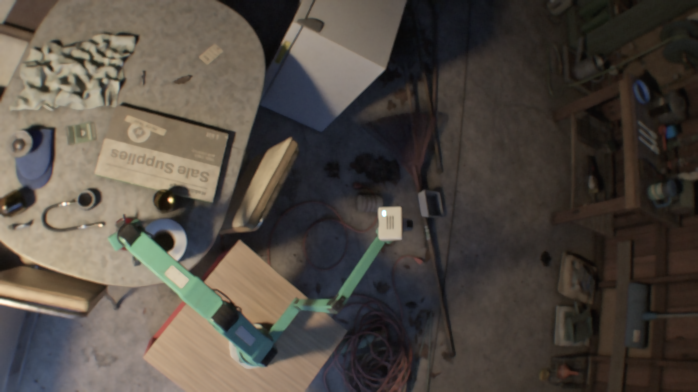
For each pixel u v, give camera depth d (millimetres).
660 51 3179
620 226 3303
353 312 2547
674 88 3002
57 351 1890
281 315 1657
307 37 1832
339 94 2201
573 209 3145
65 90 1399
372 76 1977
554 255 3279
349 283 1325
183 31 1664
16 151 1277
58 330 1912
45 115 1400
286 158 1641
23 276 1319
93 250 1401
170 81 1611
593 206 2967
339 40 1831
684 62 2749
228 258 1687
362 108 2819
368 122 2817
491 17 3506
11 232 1293
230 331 1194
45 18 1443
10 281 1208
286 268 2440
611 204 2816
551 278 3225
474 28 3388
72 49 1448
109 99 1492
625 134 2819
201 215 1575
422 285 2759
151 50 1599
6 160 1320
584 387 2999
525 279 3113
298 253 2483
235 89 1711
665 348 2703
